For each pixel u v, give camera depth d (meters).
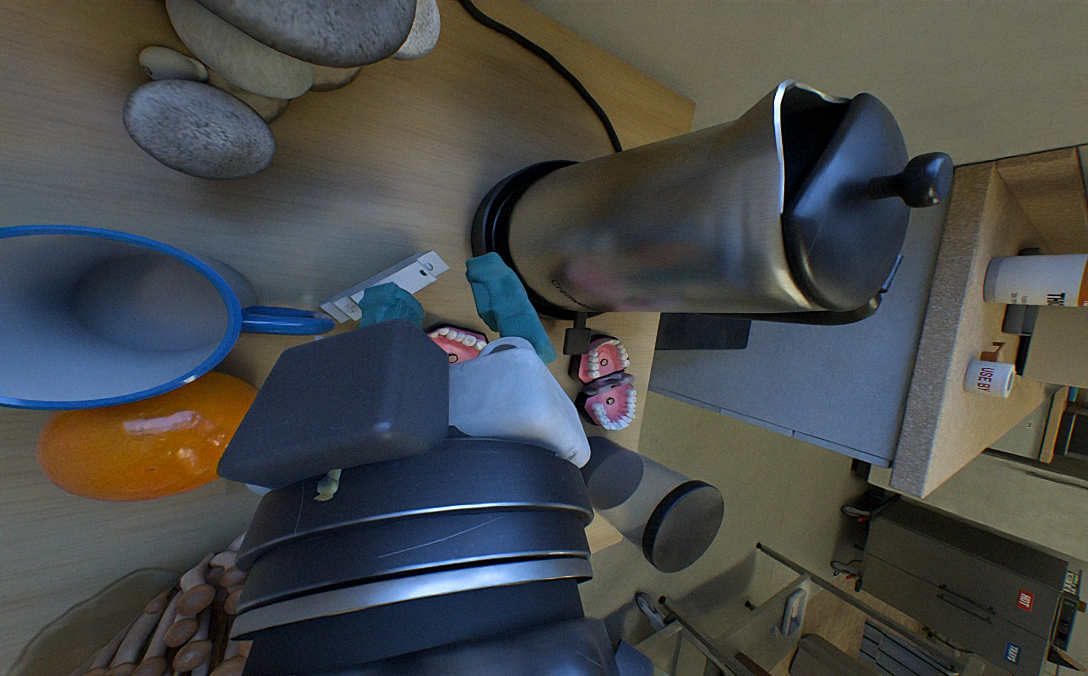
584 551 0.069
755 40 0.319
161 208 0.194
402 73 0.246
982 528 2.818
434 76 0.256
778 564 2.506
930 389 0.525
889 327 0.576
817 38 0.311
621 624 1.664
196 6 0.151
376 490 0.058
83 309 0.180
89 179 0.179
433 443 0.066
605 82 0.334
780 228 0.131
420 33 0.175
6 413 0.175
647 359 0.413
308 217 0.228
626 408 0.377
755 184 0.133
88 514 0.194
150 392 0.130
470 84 0.270
